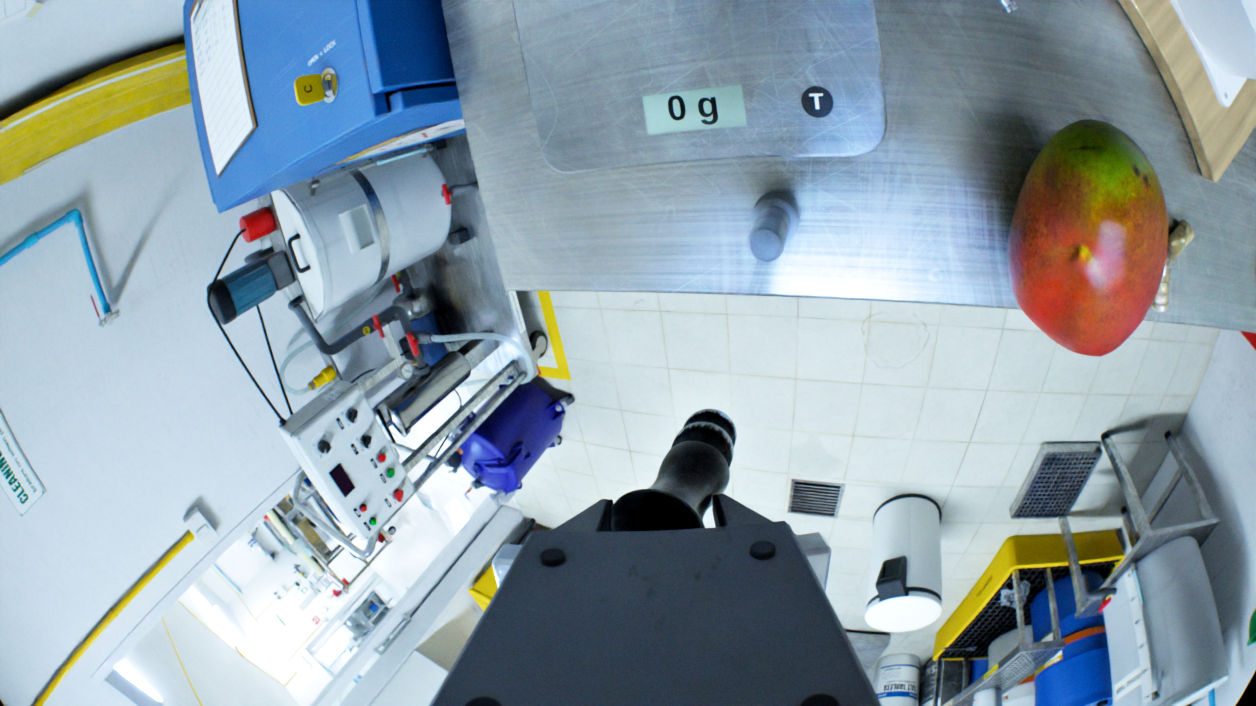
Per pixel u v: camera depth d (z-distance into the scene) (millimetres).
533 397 1642
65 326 484
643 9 215
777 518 1592
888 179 228
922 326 1033
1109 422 807
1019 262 161
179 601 2861
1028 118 165
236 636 4012
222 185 480
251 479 1041
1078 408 862
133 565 586
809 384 1270
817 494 1463
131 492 642
